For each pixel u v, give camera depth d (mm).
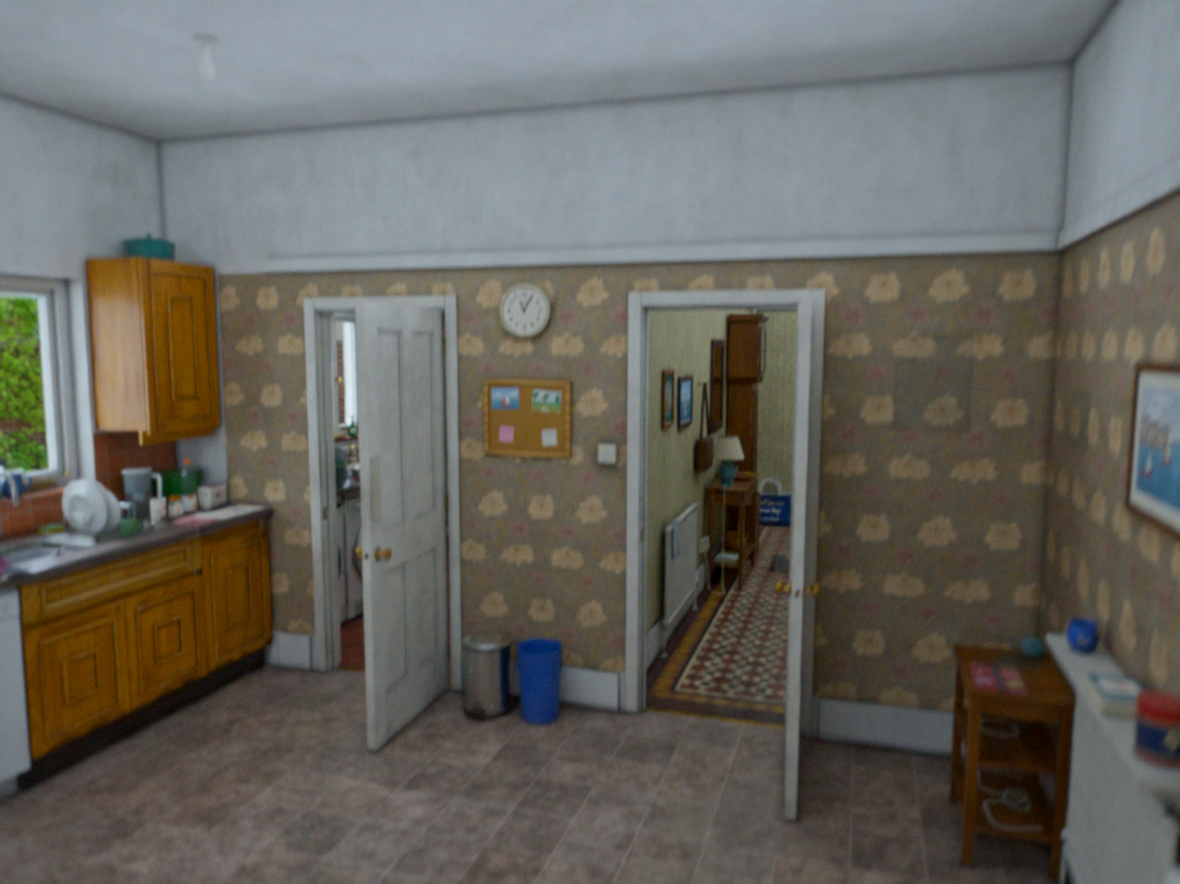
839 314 3740
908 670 3811
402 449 3959
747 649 5129
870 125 3624
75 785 3510
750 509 7264
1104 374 2778
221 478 4834
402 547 3978
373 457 3698
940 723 3774
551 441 4196
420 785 3519
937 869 2962
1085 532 2938
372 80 3651
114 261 4251
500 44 3214
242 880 2887
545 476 4238
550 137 4049
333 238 4457
